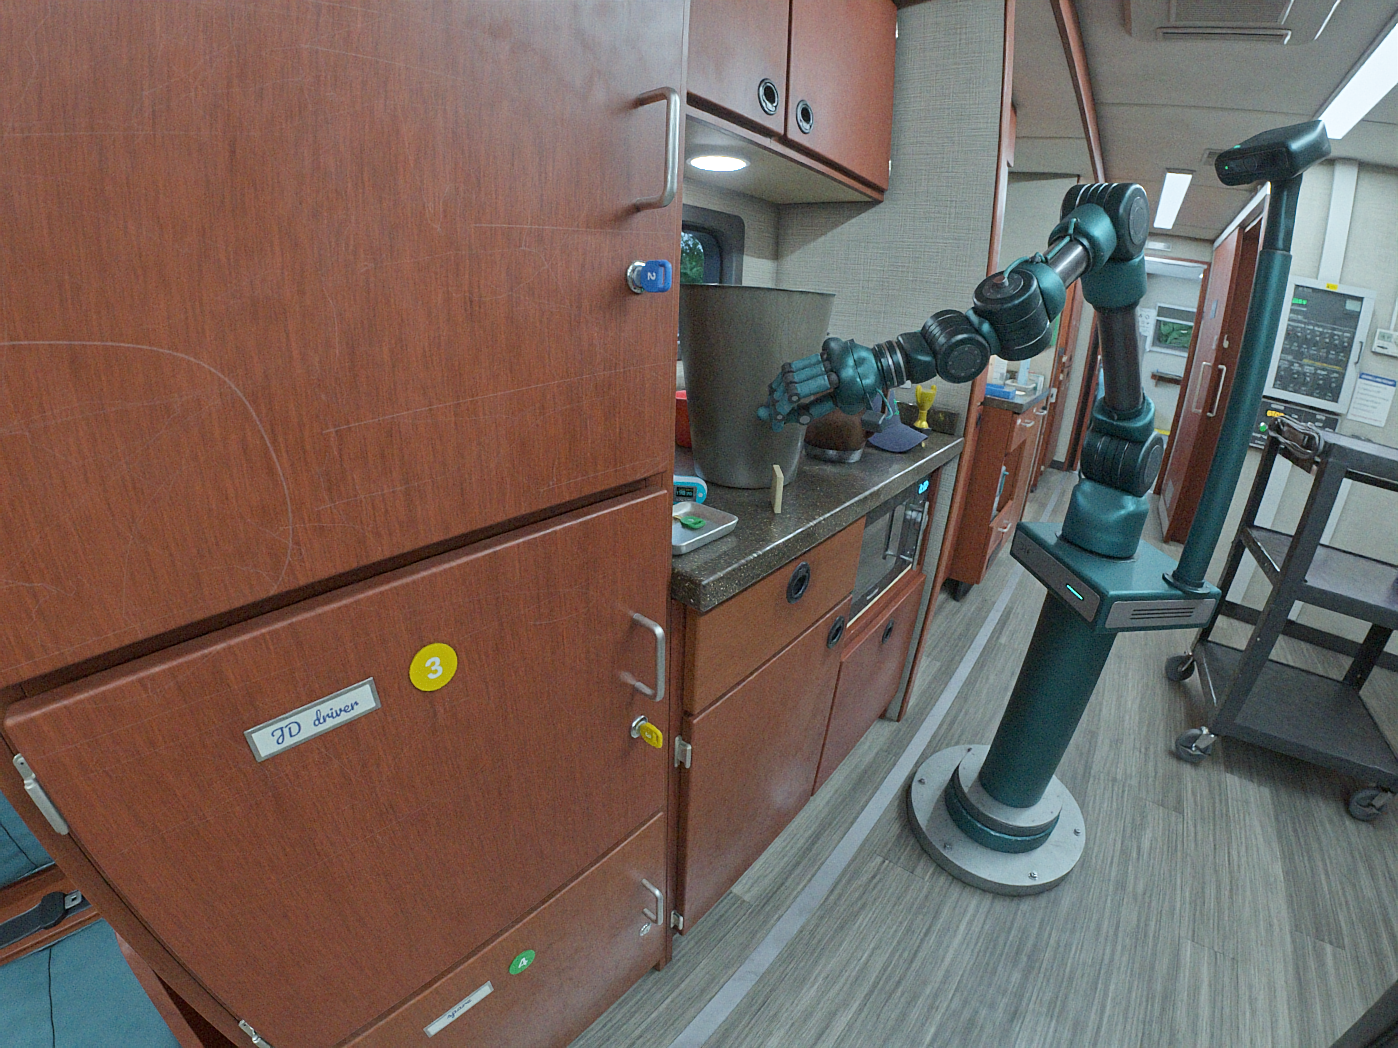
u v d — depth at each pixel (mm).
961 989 862
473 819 439
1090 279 704
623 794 609
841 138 1008
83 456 186
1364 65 835
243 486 251
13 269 144
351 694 327
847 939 988
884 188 1205
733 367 767
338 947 350
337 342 271
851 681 1166
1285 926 827
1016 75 1379
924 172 1173
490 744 435
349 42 218
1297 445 1139
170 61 163
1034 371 2676
